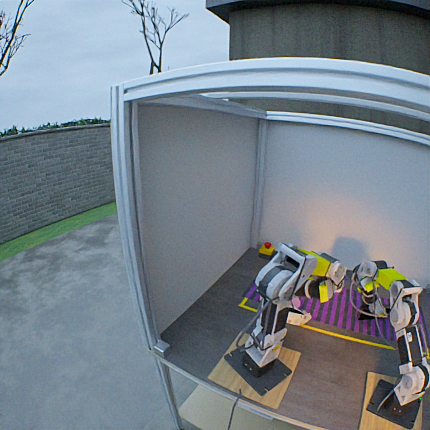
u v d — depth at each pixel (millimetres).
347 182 1006
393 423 356
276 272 478
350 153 954
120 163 469
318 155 1040
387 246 979
